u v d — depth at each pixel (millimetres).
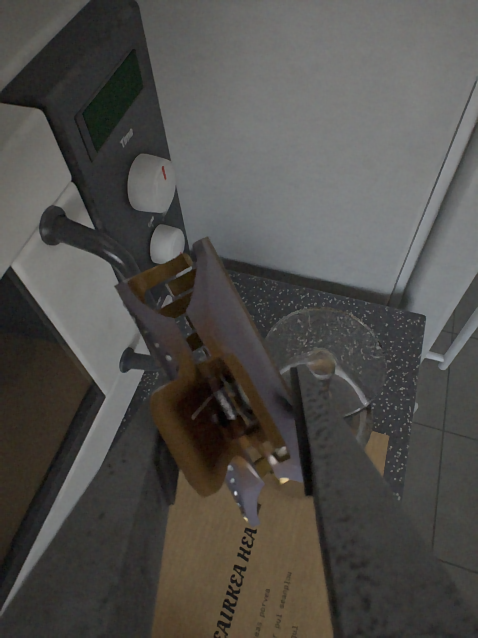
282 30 292
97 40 244
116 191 292
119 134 281
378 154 342
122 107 275
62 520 322
